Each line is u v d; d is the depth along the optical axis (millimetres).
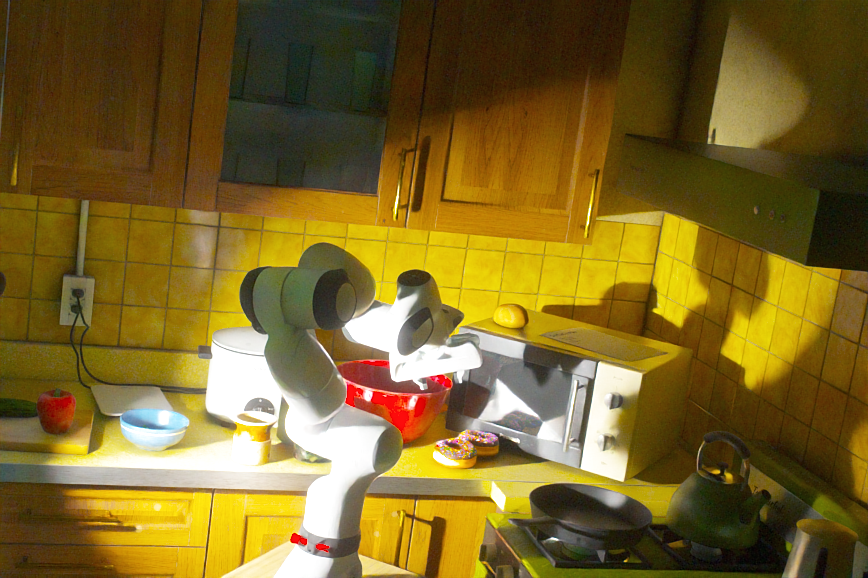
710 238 3400
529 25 3095
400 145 3078
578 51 3142
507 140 3145
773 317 3085
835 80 2914
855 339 2773
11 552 2797
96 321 3319
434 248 3509
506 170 3161
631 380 3043
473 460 3061
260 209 3025
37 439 2812
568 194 3224
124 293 3321
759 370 3126
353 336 2754
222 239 3355
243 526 2922
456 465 3041
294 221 3393
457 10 3041
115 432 2987
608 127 3204
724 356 3287
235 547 2927
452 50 3059
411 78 3049
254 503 2915
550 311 3639
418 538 3040
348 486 2522
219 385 3120
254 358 3080
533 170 3179
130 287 3321
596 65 3160
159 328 3364
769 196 2226
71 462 2768
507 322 3284
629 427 3057
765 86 3195
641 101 3569
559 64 3136
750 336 3176
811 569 2421
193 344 3397
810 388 2919
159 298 3346
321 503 2544
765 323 3116
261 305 2366
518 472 3091
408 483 2958
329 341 3491
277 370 2355
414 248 3495
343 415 2528
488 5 3059
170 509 2870
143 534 2864
